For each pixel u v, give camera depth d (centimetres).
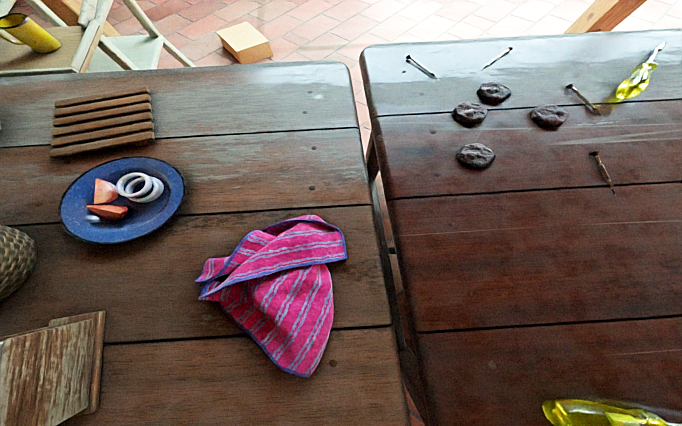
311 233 32.2
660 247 32.6
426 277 31.6
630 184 36.8
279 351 28.0
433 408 26.8
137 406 28.0
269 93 46.3
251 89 46.7
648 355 28.0
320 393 28.2
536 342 28.6
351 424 27.1
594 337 28.7
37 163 40.9
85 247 35.2
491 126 40.8
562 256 32.3
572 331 29.0
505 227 34.0
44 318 31.6
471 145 37.9
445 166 38.0
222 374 29.1
